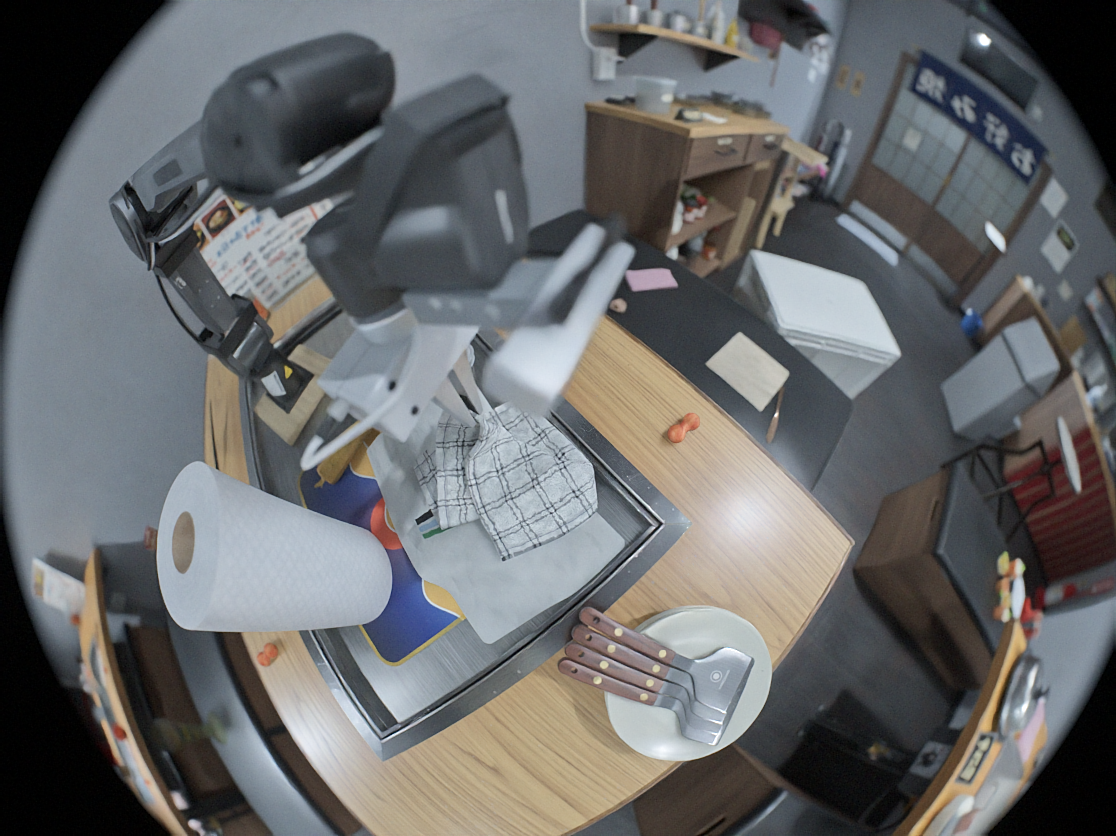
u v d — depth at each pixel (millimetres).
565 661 218
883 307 1551
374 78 68
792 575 294
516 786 191
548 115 759
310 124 58
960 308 1676
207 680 300
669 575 305
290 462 372
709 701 206
